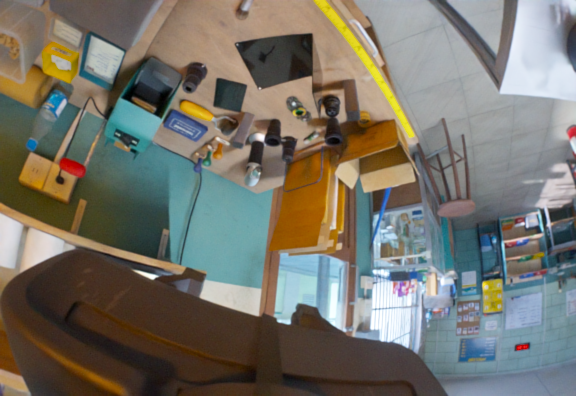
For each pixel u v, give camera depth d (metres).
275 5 0.298
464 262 3.379
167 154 0.756
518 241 2.543
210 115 0.556
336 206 0.620
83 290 0.064
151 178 0.701
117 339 0.056
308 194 0.634
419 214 1.729
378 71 0.406
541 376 1.448
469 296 3.116
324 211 0.578
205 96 0.514
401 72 1.144
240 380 0.065
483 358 2.505
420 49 0.964
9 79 0.233
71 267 0.069
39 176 0.388
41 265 0.054
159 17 0.301
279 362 0.065
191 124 0.592
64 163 0.316
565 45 0.150
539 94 0.300
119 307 0.068
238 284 0.890
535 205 2.288
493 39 0.720
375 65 0.393
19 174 0.358
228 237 0.898
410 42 0.941
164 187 0.733
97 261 0.085
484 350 2.554
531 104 0.974
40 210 0.409
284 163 0.785
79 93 0.452
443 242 2.325
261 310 0.947
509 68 0.288
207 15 0.313
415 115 1.449
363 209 1.900
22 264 0.271
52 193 0.418
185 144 0.712
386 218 1.900
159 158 0.731
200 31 0.345
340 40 0.354
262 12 0.312
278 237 0.639
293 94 0.498
